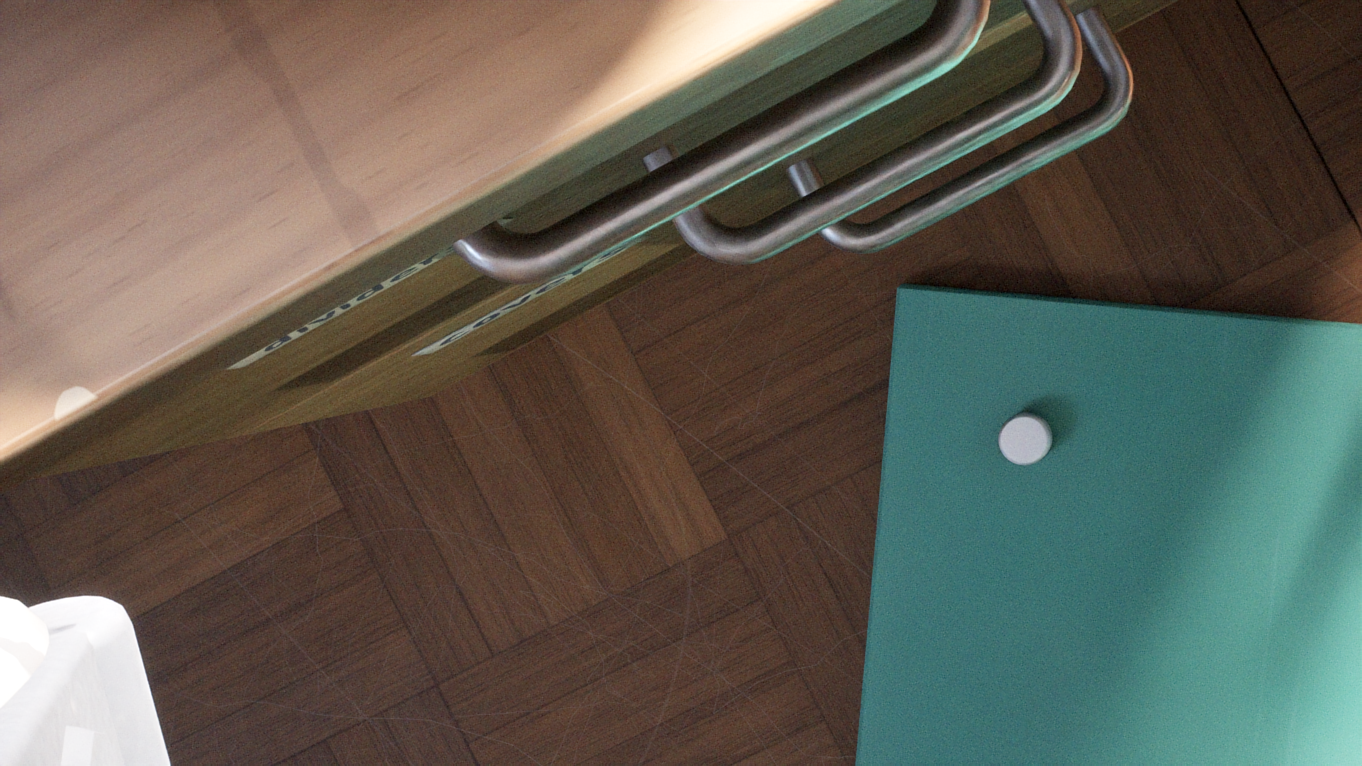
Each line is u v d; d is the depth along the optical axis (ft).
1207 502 3.285
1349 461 3.249
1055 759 3.337
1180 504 3.291
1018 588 3.335
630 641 3.479
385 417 3.528
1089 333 3.303
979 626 3.347
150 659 3.611
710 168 1.607
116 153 1.064
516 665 3.510
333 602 3.555
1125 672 3.314
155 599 3.605
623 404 3.465
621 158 2.176
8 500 3.640
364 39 1.042
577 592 3.490
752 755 3.456
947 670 3.357
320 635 3.561
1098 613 3.317
